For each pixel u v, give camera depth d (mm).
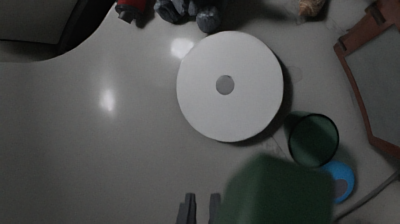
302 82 256
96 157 423
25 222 197
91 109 467
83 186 372
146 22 413
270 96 263
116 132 453
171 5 318
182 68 339
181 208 139
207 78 315
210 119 320
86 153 417
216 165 356
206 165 367
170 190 409
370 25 88
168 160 414
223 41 291
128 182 419
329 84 230
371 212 193
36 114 370
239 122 294
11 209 183
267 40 277
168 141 411
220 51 296
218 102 309
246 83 280
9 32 347
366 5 151
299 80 258
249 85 278
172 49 380
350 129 214
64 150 387
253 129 282
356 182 205
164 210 402
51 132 385
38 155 323
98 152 430
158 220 395
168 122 406
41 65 447
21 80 361
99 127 454
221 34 291
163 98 406
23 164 272
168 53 387
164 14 330
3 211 161
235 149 332
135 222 383
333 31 208
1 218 147
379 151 177
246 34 268
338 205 224
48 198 286
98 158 424
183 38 363
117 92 472
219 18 297
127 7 349
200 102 327
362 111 186
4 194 186
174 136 401
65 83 474
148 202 408
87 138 435
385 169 166
